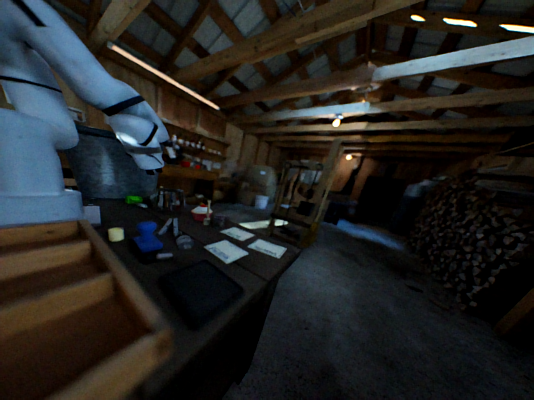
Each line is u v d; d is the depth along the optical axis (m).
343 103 3.444
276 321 0.760
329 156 1.271
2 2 0.217
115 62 1.757
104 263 0.195
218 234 0.411
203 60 1.549
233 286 0.220
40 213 0.299
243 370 0.488
